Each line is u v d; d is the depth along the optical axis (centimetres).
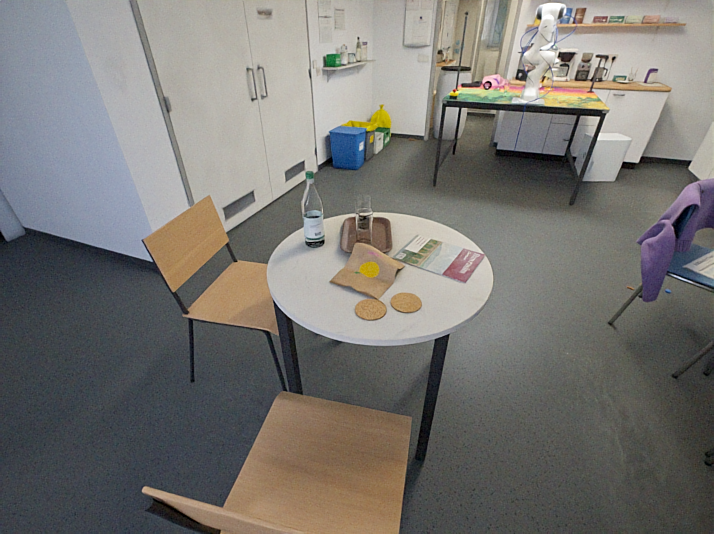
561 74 428.5
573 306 219.7
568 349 190.5
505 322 208.1
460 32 1037.7
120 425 155.2
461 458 142.7
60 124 211.8
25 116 220.3
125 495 131.9
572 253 271.0
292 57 333.0
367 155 453.4
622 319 209.8
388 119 526.0
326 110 417.7
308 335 200.0
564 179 401.8
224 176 282.8
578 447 146.2
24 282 243.0
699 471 138.1
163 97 219.5
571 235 294.3
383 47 498.4
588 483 134.7
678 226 169.5
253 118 300.3
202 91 245.8
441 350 105.3
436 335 98.7
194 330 203.7
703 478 136.0
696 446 146.3
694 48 385.0
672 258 183.1
